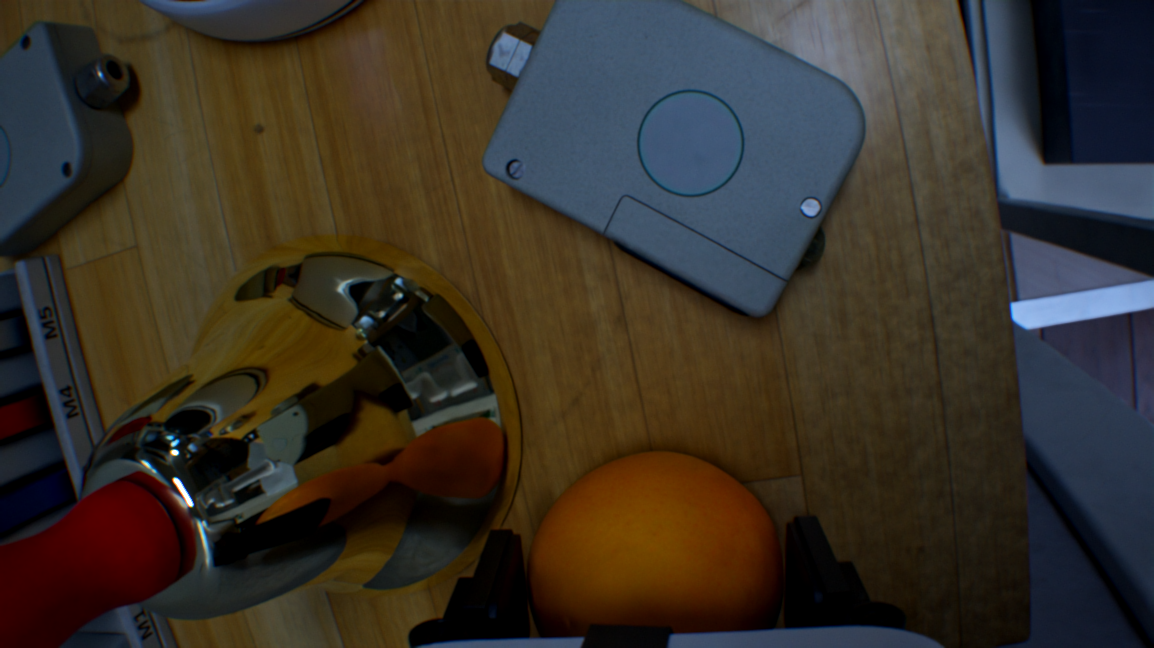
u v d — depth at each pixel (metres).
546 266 0.234
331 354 0.212
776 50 0.182
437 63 0.229
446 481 0.230
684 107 0.190
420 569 0.245
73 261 0.280
